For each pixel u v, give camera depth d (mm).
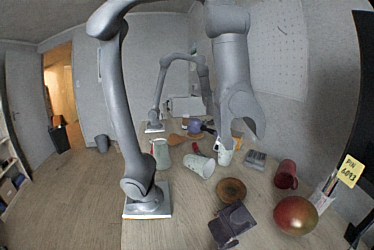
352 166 66
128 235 212
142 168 260
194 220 269
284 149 462
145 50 1635
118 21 150
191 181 412
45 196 708
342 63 132
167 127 898
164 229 242
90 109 1731
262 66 510
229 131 206
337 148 198
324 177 238
